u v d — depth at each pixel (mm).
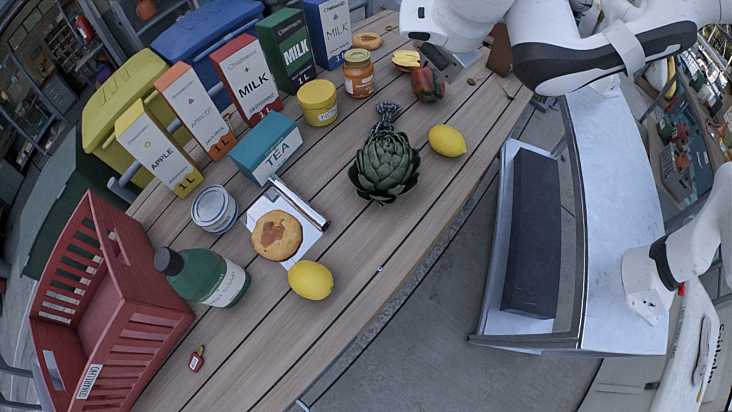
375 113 569
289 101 604
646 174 524
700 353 353
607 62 162
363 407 1010
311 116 527
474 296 1191
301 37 508
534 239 1031
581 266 467
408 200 478
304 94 504
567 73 200
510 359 1048
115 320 232
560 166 1471
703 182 581
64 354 269
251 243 458
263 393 351
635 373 630
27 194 1869
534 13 197
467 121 552
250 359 375
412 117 560
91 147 589
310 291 371
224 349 381
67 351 285
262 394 351
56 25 1394
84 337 361
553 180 1147
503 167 1317
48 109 2110
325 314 404
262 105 540
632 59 136
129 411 309
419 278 1245
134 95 648
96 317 386
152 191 524
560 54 192
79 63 1567
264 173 485
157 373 354
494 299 1038
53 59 1854
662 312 323
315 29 539
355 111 575
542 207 1091
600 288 415
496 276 1078
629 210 481
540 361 1022
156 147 381
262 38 475
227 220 455
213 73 895
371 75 542
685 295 535
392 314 1183
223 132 509
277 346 384
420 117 560
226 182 516
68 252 314
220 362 371
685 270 237
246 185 510
